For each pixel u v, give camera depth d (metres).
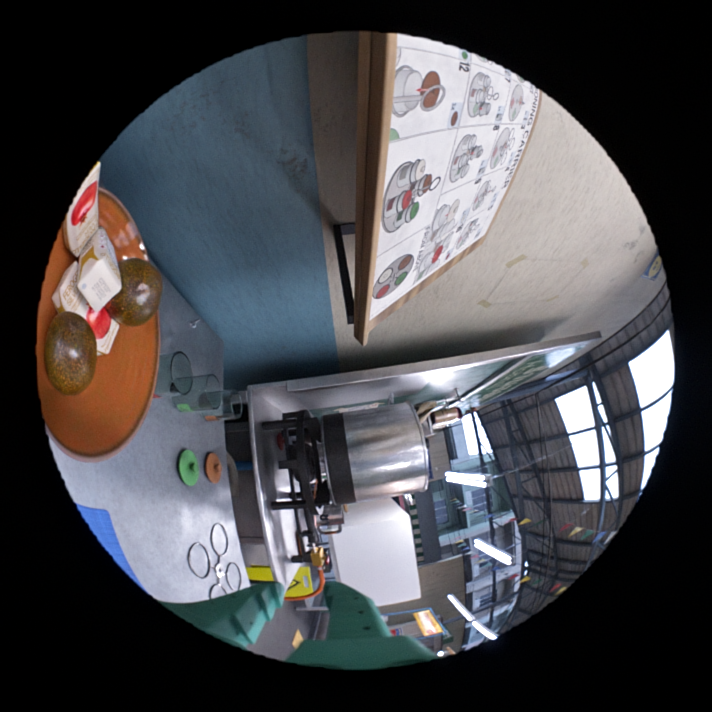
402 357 1.106
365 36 0.056
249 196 0.342
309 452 0.821
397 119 0.129
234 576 0.414
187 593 0.231
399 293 0.376
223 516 0.483
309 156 0.301
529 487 4.713
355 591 0.061
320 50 0.145
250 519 1.076
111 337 0.213
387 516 3.156
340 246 0.410
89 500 0.141
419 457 0.722
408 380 0.889
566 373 2.506
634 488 1.622
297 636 1.926
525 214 0.430
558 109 0.164
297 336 0.792
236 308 0.605
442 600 4.310
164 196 0.289
